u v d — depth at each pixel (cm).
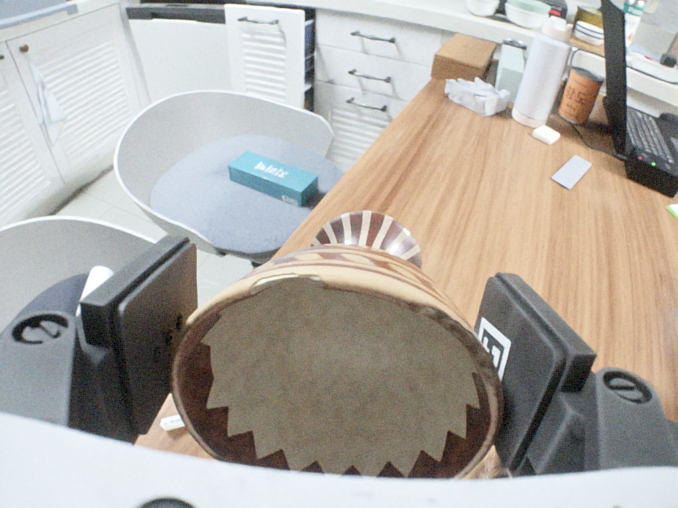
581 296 42.8
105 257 72.0
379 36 120.1
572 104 74.2
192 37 140.0
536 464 6.2
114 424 5.9
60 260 69.1
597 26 109.3
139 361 6.5
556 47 60.4
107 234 69.5
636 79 91.1
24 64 114.4
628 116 80.9
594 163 65.6
